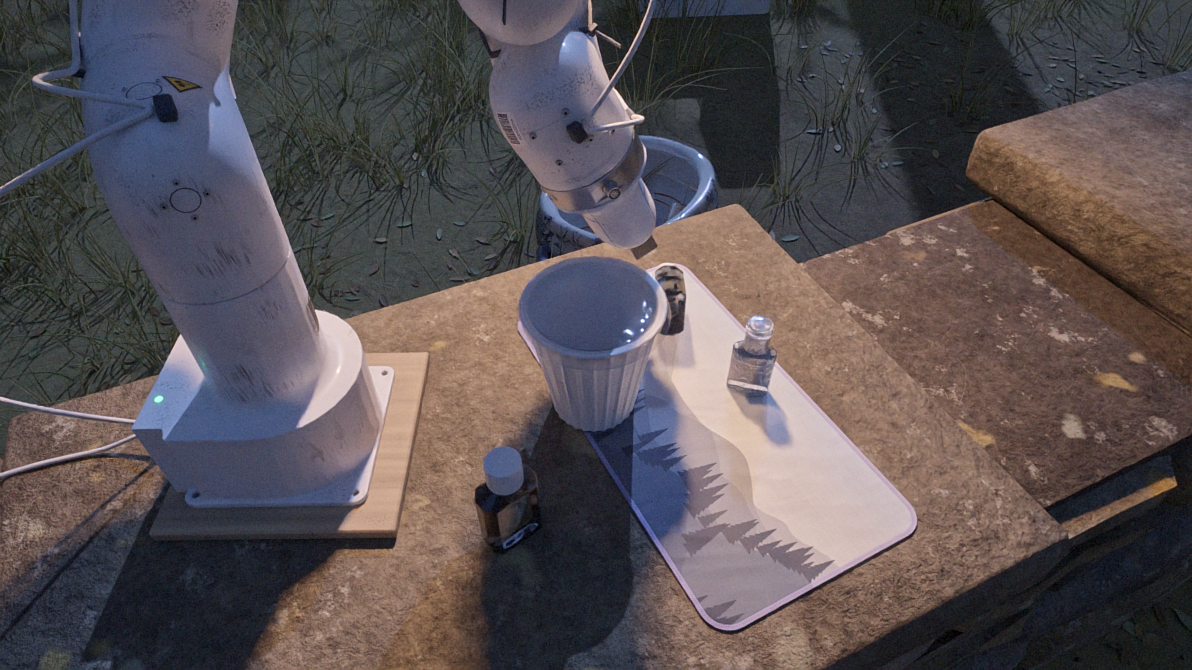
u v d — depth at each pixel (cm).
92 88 40.0
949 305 79.8
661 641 47.6
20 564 51.7
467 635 48.0
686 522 53.2
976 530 52.8
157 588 50.4
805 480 55.5
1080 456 66.1
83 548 52.5
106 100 36.1
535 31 41.6
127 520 54.0
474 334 66.9
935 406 60.6
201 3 44.5
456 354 65.2
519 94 45.7
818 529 52.7
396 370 62.5
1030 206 87.5
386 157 215.8
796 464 56.5
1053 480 64.4
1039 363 73.8
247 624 48.6
